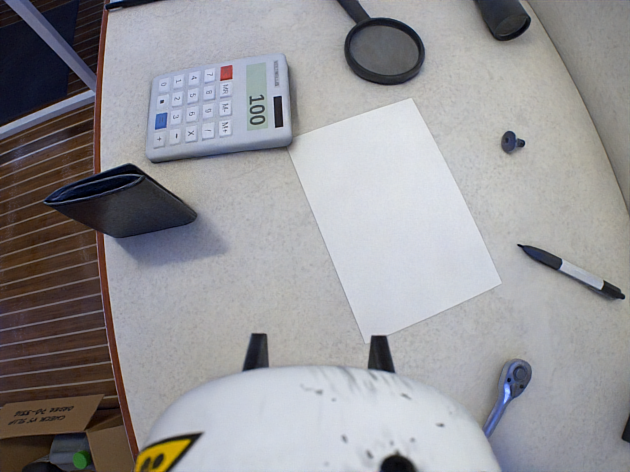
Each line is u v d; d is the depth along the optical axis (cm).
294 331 31.0
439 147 34.4
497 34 36.9
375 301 31.3
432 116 35.2
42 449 90.9
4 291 109.5
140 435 29.0
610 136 33.3
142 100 36.1
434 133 34.8
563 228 32.6
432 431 5.5
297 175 34.0
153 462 5.1
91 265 111.3
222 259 32.4
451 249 32.2
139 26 38.6
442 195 33.3
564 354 30.0
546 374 29.7
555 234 32.5
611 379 29.2
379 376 6.6
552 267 31.3
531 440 28.4
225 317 31.3
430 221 32.8
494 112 35.3
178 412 6.2
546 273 31.7
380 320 31.0
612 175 33.8
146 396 29.8
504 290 31.4
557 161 34.1
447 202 33.2
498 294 31.4
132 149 34.9
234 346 30.7
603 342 30.1
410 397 6.2
